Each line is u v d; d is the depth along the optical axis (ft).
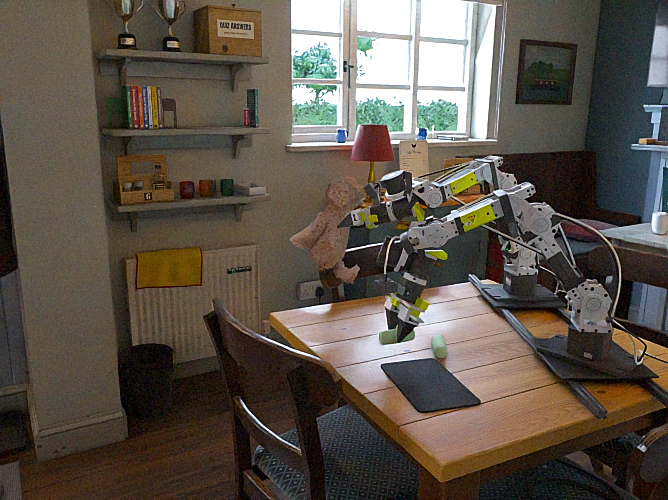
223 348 4.772
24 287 7.114
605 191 13.815
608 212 13.564
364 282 10.155
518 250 6.025
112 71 8.409
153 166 9.041
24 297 7.137
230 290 9.811
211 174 9.539
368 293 10.127
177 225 9.429
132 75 8.556
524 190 4.389
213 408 8.989
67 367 7.573
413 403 4.099
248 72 9.436
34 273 7.138
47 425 7.598
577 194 14.125
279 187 10.213
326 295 11.200
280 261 10.532
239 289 9.901
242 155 9.742
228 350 4.602
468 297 6.439
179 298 9.378
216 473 7.408
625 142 13.249
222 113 9.420
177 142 9.092
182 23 8.816
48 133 6.897
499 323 5.670
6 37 6.488
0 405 8.583
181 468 7.502
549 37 12.776
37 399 7.466
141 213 9.039
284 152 10.121
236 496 5.179
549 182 13.521
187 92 9.068
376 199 5.651
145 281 9.021
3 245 7.209
